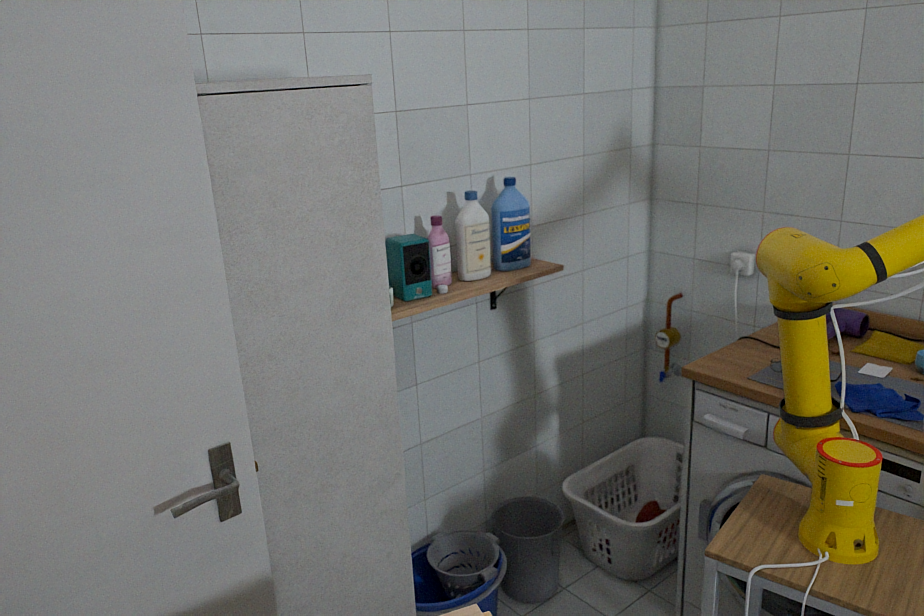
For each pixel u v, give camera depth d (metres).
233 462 1.356
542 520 2.580
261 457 1.539
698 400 2.046
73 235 1.104
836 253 1.350
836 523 1.477
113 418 1.199
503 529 2.570
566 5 2.292
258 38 1.702
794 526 1.601
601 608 2.423
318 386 1.591
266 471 1.554
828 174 2.251
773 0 2.255
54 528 1.173
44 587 1.182
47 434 1.137
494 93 2.184
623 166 2.633
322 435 1.625
